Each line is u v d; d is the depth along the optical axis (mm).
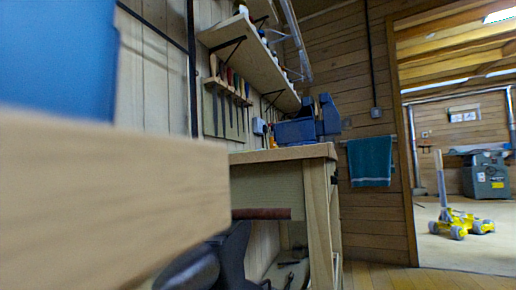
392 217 1858
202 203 87
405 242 1809
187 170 80
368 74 1988
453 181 4723
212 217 93
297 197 658
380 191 1906
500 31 2716
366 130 1976
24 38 80
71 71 94
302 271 1298
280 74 1232
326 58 2166
